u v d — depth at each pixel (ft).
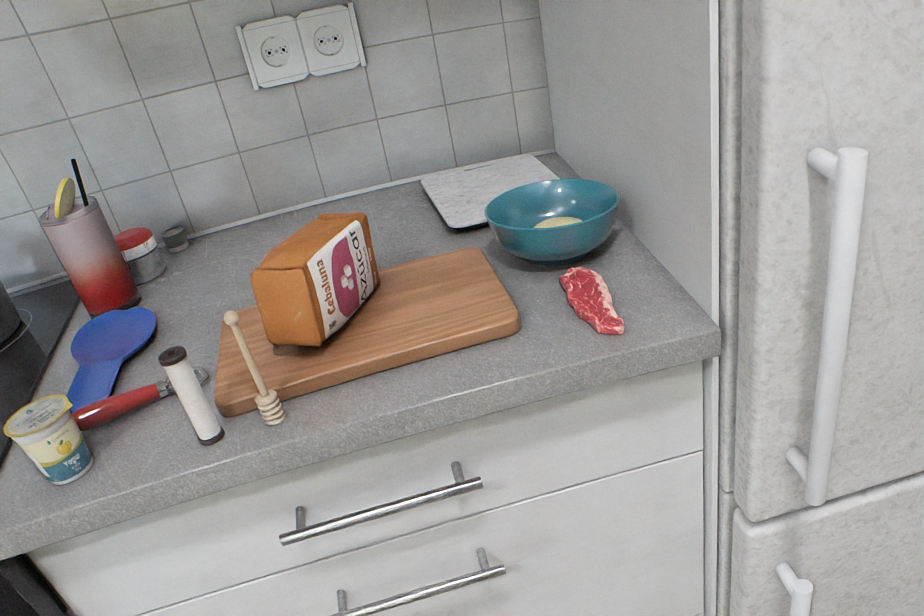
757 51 1.679
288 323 2.179
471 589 2.900
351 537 2.534
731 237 2.179
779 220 1.955
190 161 3.086
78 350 2.471
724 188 2.096
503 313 2.390
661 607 3.385
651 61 2.212
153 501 2.020
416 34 3.102
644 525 3.007
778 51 1.646
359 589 2.697
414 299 2.504
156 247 2.976
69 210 2.526
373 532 2.555
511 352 2.324
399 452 2.388
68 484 2.008
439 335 2.318
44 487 2.007
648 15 2.118
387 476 2.430
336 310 2.274
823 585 3.148
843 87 1.755
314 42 2.957
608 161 2.937
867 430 2.620
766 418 2.415
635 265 2.703
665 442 2.763
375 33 3.036
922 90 1.826
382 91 3.215
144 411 2.248
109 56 2.691
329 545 2.521
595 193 2.820
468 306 2.439
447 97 3.340
